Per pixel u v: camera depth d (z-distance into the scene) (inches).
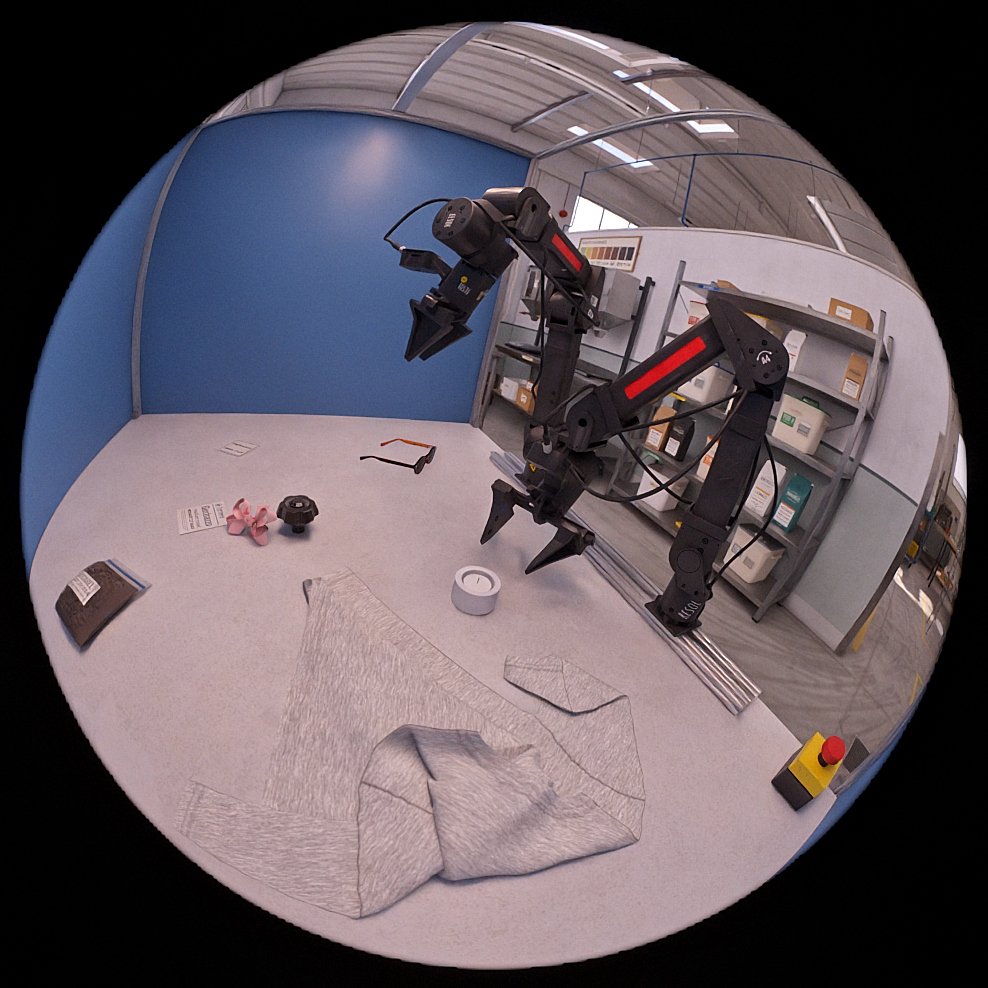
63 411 14.17
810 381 59.19
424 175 30.60
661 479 100.16
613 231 126.64
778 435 69.49
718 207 156.04
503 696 14.68
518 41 54.61
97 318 16.53
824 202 93.34
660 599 20.48
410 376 41.72
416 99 111.99
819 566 71.00
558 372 26.92
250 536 19.40
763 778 11.47
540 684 15.21
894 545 52.74
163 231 21.52
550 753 12.47
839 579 65.77
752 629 68.50
